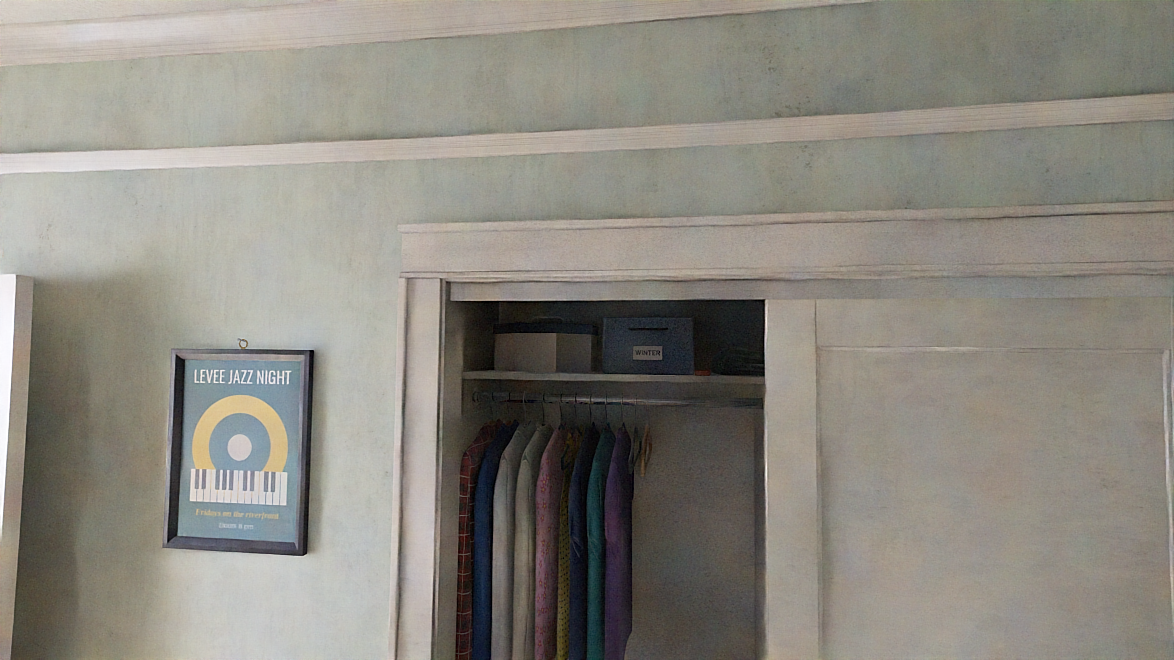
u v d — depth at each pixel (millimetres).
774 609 1291
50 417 1568
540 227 1338
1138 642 1191
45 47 1586
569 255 1342
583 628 1561
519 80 1396
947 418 1260
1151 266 1150
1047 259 1183
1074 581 1212
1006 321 1239
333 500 1432
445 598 1423
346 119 1465
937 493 1257
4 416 1372
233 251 1502
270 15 1452
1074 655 1207
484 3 1372
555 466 1664
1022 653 1222
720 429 2008
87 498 1541
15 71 1627
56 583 1545
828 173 1274
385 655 1395
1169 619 1184
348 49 1471
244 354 1465
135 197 1554
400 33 1436
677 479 2025
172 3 1447
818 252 1254
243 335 1488
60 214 1588
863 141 1265
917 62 1254
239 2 1434
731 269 1276
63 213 1587
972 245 1206
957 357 1261
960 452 1253
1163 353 1196
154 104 1555
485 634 1573
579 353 1808
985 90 1231
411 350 1396
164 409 1516
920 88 1251
